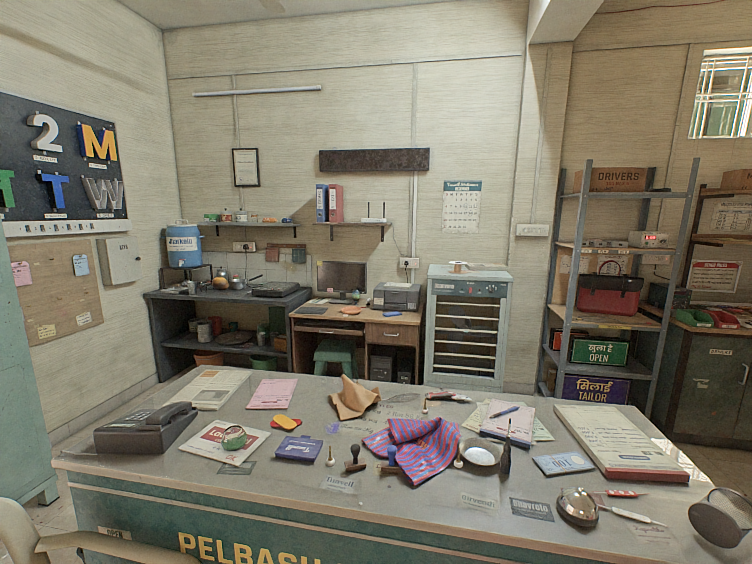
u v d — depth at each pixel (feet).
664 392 7.896
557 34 7.636
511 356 9.661
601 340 8.141
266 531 2.906
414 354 10.455
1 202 6.310
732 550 2.325
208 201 10.665
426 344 8.367
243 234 10.641
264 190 10.262
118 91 8.646
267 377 4.691
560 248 9.003
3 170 6.246
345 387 4.099
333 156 9.498
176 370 10.822
